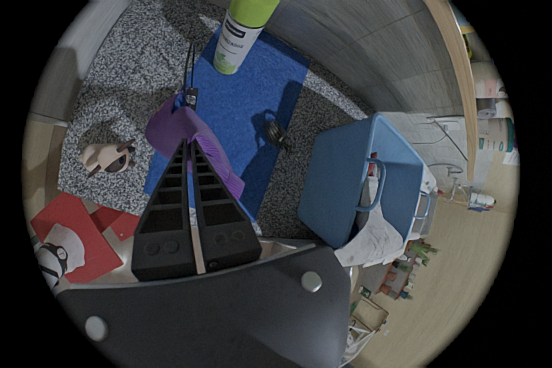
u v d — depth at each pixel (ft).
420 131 2.014
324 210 1.231
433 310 4.623
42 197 1.846
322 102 1.604
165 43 0.924
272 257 0.187
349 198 1.025
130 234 3.131
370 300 7.894
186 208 0.184
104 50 0.711
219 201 0.212
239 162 1.289
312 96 1.541
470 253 4.216
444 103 1.220
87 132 0.768
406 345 4.672
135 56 0.843
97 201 0.846
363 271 7.984
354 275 3.202
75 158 0.738
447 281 4.739
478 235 4.123
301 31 1.199
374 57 1.187
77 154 0.744
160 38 0.897
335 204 1.142
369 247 1.021
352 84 1.725
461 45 0.226
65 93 0.629
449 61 0.751
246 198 1.347
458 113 1.201
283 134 1.241
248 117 1.278
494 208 3.419
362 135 1.040
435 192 4.468
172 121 0.590
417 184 1.624
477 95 0.472
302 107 1.503
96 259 1.220
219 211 0.216
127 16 0.719
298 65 1.422
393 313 6.460
